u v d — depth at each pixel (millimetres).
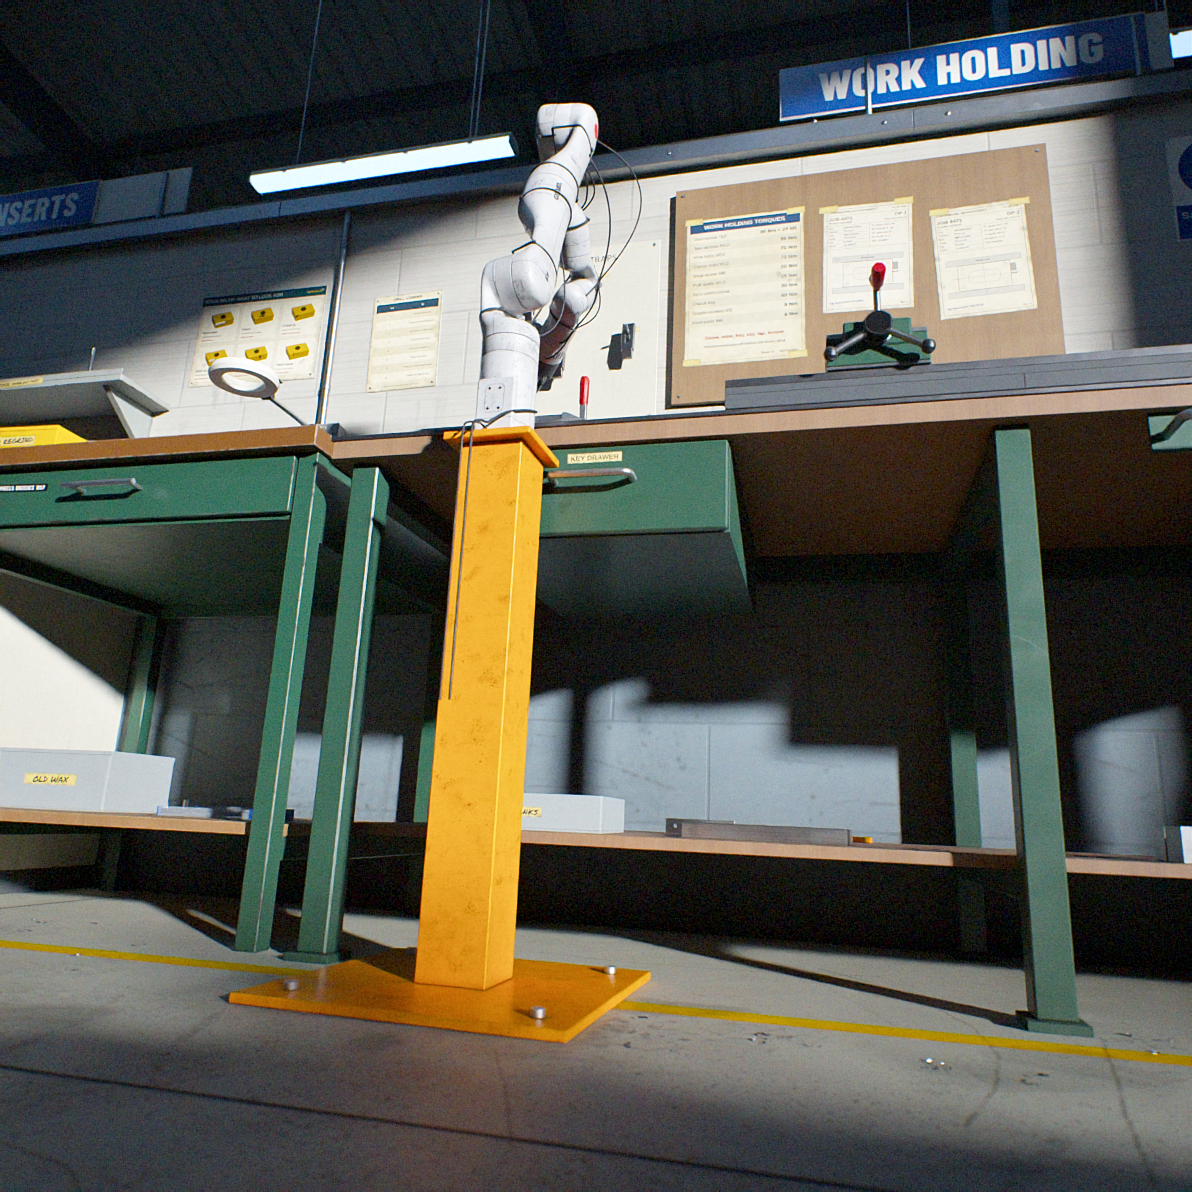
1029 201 2112
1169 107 2103
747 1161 638
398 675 2230
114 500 1702
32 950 1349
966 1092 831
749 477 1546
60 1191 541
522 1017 992
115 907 1904
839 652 1979
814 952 1701
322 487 1631
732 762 1977
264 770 1487
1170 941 1695
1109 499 1572
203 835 2253
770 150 2314
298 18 7024
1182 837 1225
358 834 1473
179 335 2688
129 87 7737
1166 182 2061
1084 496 1564
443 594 2162
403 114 7785
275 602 2293
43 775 1794
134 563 1969
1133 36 2211
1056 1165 657
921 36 6785
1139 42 2206
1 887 2047
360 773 2190
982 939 1700
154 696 2353
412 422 2406
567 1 6761
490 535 1291
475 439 1327
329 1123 676
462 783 1209
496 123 7799
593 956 1533
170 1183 559
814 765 1933
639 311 2302
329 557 1851
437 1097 748
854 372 1345
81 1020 948
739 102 7445
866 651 1965
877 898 1837
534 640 2164
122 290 2793
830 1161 645
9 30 7344
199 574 2041
